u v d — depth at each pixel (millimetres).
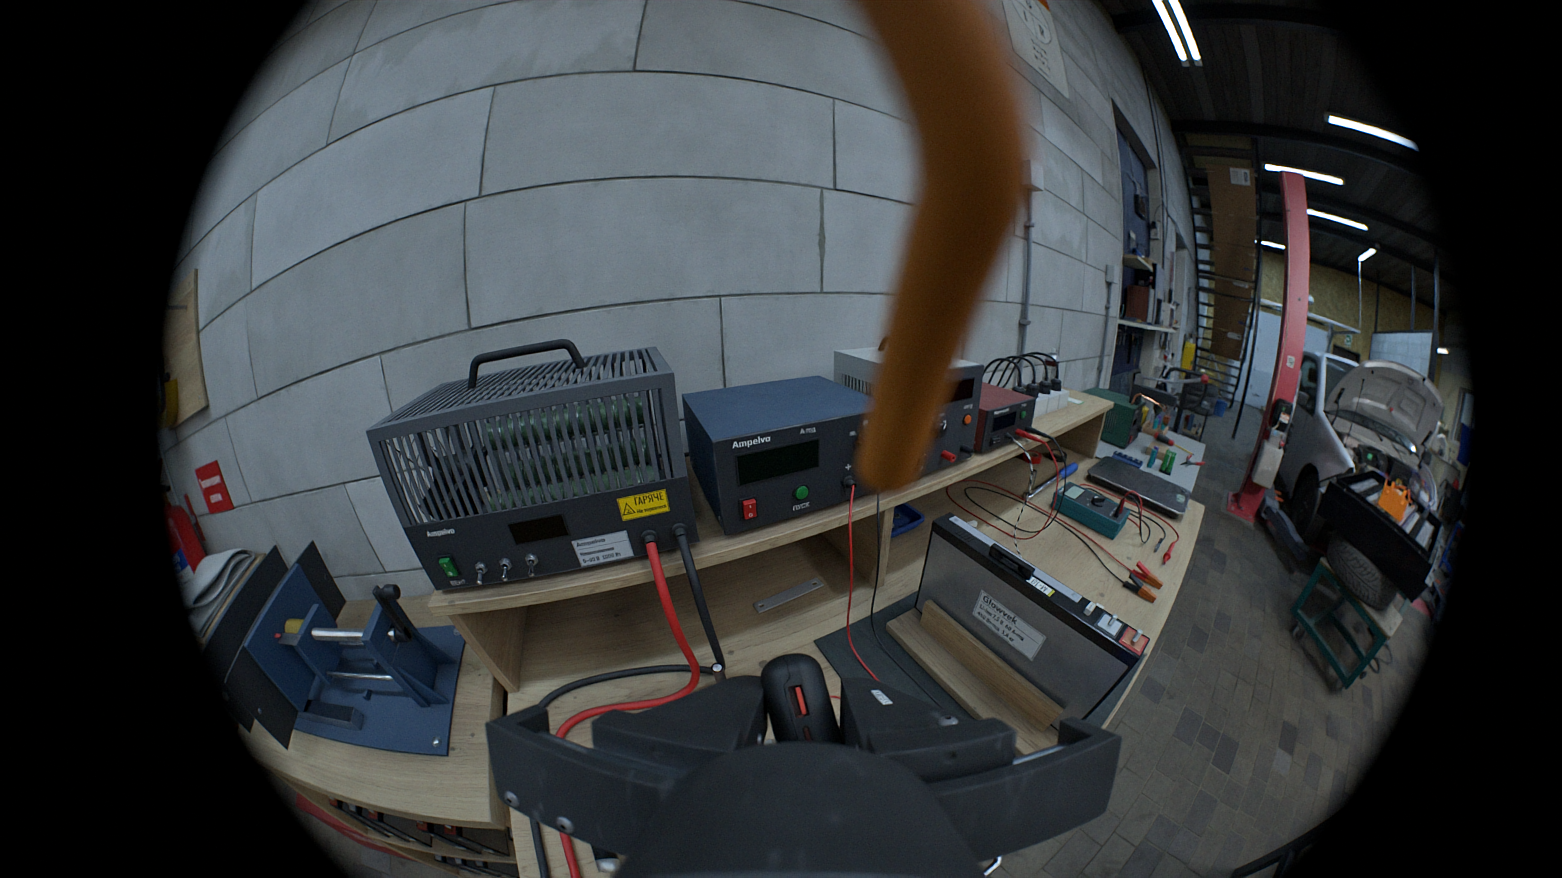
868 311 713
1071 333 1186
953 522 438
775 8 409
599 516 316
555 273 430
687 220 503
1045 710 274
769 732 331
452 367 380
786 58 464
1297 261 915
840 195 609
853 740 84
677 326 548
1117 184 1191
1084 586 511
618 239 462
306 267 156
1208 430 3346
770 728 337
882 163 624
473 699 263
